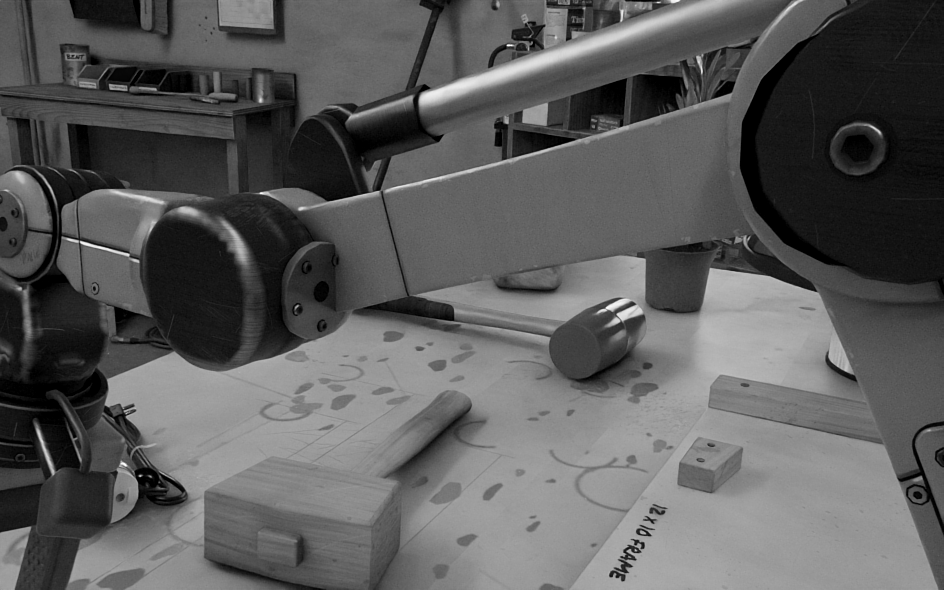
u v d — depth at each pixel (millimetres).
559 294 1443
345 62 3507
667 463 887
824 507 822
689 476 840
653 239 245
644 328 1185
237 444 936
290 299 296
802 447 931
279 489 727
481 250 276
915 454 197
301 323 302
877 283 186
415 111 319
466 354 1188
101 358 389
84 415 384
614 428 999
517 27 3279
